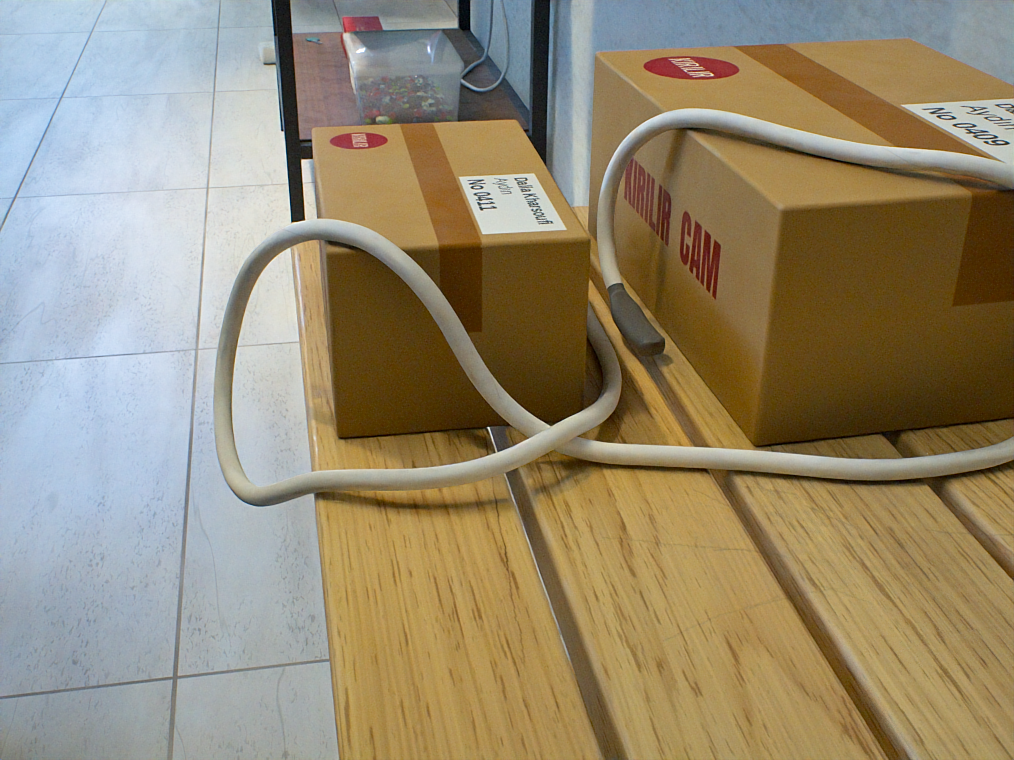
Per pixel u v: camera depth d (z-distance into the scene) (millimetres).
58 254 1842
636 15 1350
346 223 461
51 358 1546
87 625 1095
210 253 1851
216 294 1721
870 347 484
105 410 1432
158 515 1246
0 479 1301
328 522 446
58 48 2968
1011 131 533
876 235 461
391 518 449
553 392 503
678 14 1214
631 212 618
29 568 1167
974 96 582
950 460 473
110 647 1069
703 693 370
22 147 2292
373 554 429
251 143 2327
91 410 1432
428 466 480
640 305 613
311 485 459
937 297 480
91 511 1251
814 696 369
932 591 414
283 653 1065
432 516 450
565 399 505
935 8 749
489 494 463
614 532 442
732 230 494
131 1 3459
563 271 479
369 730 355
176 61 2868
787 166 488
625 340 579
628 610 404
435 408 497
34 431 1389
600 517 451
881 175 480
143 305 1687
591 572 422
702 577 420
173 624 1097
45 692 1019
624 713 362
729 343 508
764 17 1006
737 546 436
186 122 2442
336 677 375
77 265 1806
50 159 2232
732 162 492
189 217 1982
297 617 1107
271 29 3168
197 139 2345
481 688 371
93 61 2861
